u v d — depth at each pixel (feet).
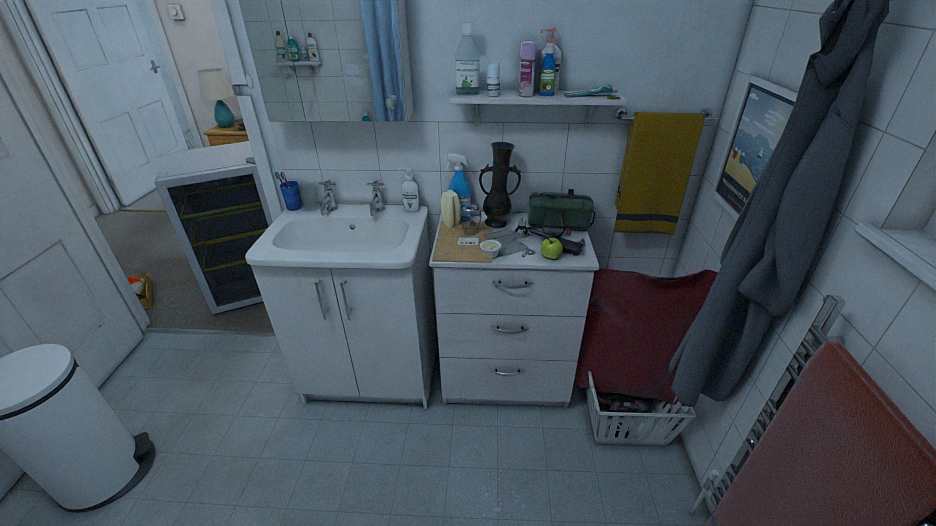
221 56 9.559
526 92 4.806
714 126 5.301
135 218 11.732
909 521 2.343
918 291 2.706
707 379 4.812
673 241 6.239
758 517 3.720
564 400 6.346
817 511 3.030
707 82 5.029
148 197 12.854
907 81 2.794
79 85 10.700
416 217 5.747
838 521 2.840
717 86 5.048
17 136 5.539
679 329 5.342
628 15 4.685
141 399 6.673
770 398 3.754
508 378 6.129
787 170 3.419
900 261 2.737
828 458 2.956
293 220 5.727
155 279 9.347
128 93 12.172
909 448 2.389
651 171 5.340
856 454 2.722
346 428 6.269
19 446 4.461
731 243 4.167
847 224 3.294
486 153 5.626
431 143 5.582
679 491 5.471
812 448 3.116
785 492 3.389
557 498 5.416
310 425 6.308
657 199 5.567
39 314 5.867
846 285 3.292
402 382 6.126
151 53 12.895
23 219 5.636
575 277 5.101
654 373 5.757
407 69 4.900
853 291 3.224
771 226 3.605
